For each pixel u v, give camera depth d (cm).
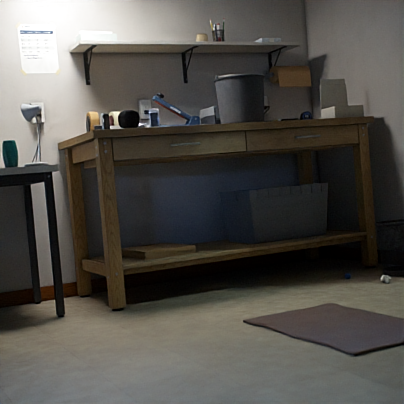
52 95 402.8
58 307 338.8
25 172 329.9
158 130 350.1
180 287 402.8
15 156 330.2
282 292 354.2
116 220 342.9
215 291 376.6
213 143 367.0
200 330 280.5
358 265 428.7
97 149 341.4
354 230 426.7
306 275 405.8
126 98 422.5
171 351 249.6
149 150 351.1
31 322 333.8
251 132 377.2
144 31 428.3
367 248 411.1
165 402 191.7
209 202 446.1
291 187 403.3
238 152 375.8
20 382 226.8
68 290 404.3
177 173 436.6
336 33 450.8
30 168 330.9
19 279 393.2
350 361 216.2
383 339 237.1
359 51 431.6
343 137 404.0
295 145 389.5
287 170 472.3
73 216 395.7
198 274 440.9
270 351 237.0
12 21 393.6
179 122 437.7
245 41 459.3
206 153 365.1
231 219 416.8
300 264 457.6
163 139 354.5
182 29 439.5
